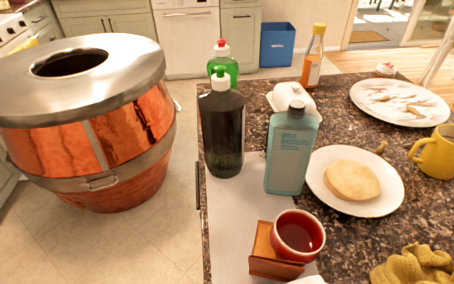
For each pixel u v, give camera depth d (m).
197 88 0.870
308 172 0.553
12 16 1.665
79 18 2.281
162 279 1.282
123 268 1.326
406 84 0.828
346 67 3.040
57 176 1.147
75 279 1.286
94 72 1.144
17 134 1.064
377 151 0.588
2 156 1.548
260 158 0.607
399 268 0.393
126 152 1.204
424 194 0.524
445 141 0.502
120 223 1.527
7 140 1.129
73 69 1.464
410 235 0.457
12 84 1.085
